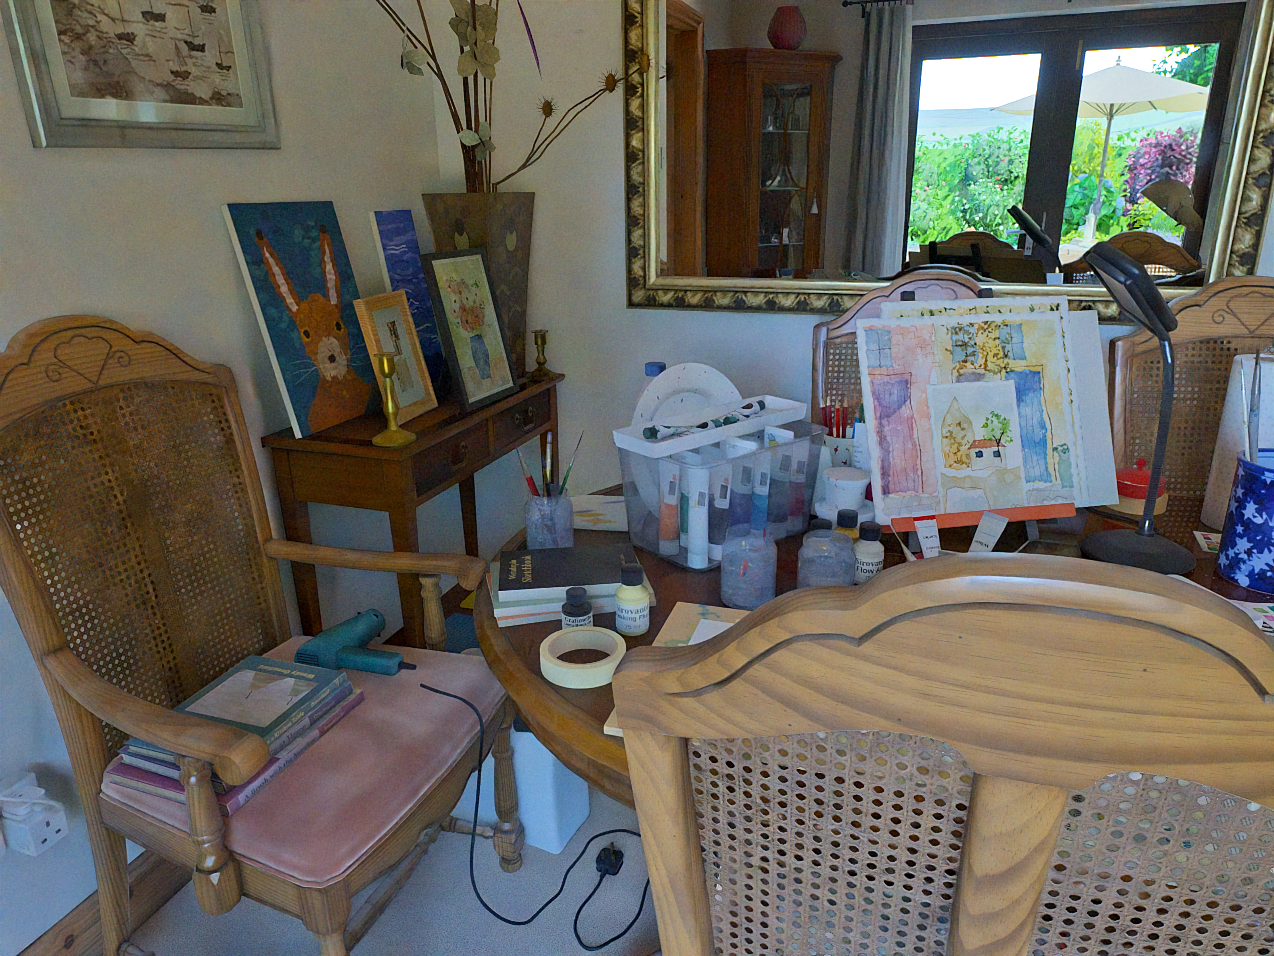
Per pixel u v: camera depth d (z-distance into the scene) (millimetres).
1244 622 392
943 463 1296
